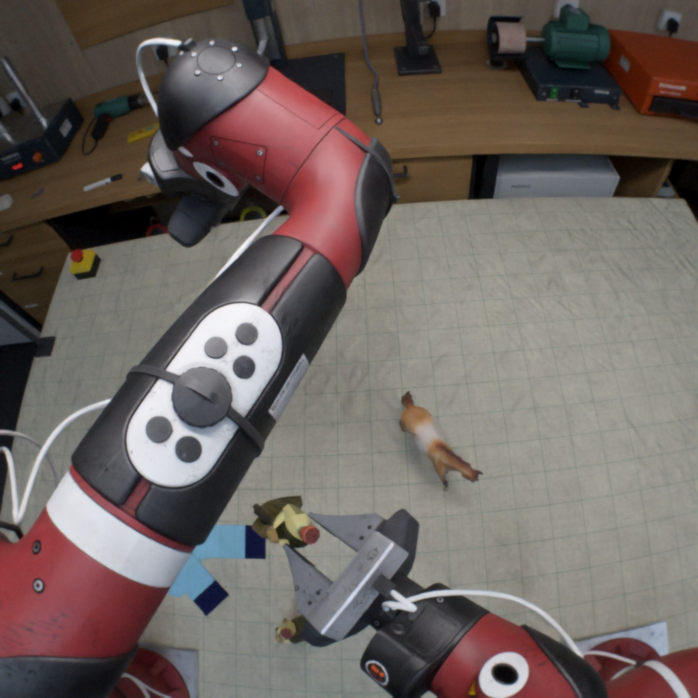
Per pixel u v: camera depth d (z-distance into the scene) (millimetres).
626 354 902
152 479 208
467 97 1207
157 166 378
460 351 958
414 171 1231
